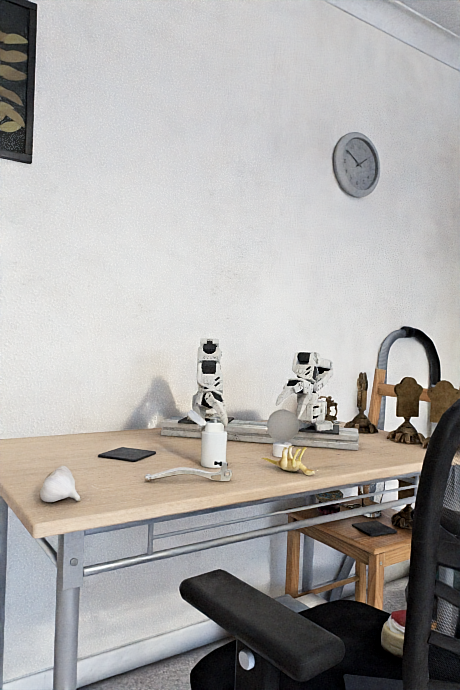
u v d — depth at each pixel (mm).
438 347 2483
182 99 1698
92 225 1550
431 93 2391
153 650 1691
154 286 1666
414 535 583
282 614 687
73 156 1512
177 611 1753
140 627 1680
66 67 1493
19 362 1450
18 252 1439
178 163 1698
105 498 942
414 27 2268
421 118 2358
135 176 1618
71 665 886
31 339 1466
